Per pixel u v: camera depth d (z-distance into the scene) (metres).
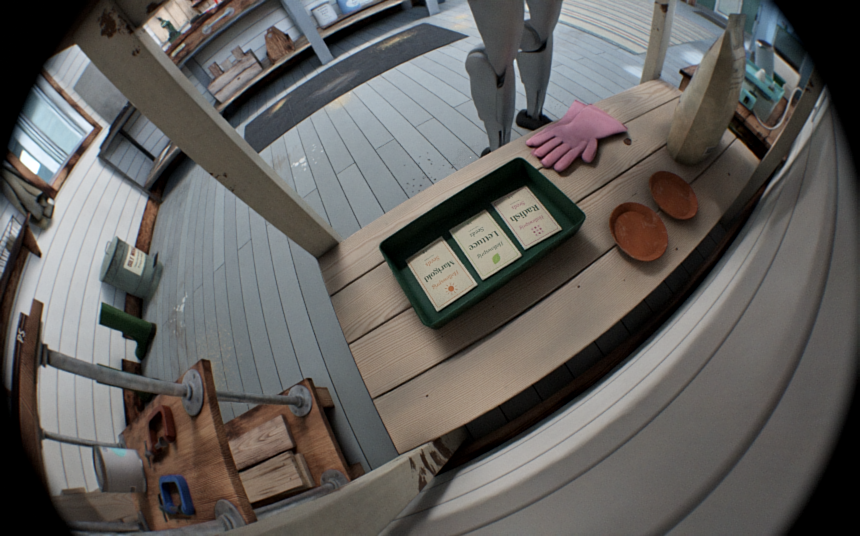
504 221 0.466
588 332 0.371
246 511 0.246
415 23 1.557
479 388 0.384
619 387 0.297
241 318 0.878
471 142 0.895
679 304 0.427
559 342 0.378
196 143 0.251
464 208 0.495
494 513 0.169
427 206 0.524
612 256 0.400
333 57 1.626
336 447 0.545
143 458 0.316
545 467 0.211
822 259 0.054
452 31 1.333
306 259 0.886
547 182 0.434
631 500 0.085
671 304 0.451
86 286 0.784
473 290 0.437
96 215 0.954
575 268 0.411
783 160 0.300
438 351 0.420
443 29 1.378
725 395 0.093
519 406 0.574
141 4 0.076
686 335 0.252
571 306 0.392
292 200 0.411
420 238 0.496
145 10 0.086
